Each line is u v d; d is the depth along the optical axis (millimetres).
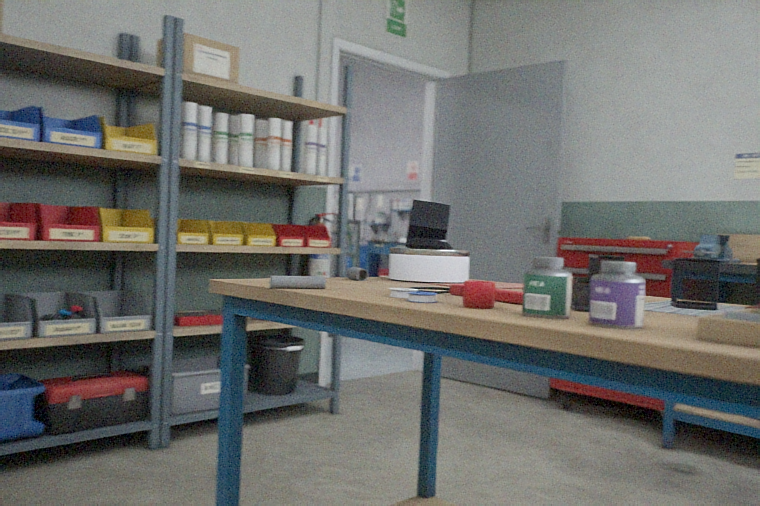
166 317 2891
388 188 10598
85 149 2626
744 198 3605
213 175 3349
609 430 3499
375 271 10332
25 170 2897
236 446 1534
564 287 1045
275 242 3330
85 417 2709
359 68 11102
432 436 2004
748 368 751
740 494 2660
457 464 2868
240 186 3636
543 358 953
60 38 2969
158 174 2858
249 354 3728
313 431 3253
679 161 3847
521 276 4237
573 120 4318
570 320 1030
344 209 3556
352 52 4138
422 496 2011
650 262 3491
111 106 3138
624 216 4072
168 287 2891
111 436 3041
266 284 1465
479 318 1011
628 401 3564
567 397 3889
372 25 4241
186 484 2513
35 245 2518
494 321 991
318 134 3522
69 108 3009
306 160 3448
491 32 4776
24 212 2604
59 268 3013
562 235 4362
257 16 3658
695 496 2617
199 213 3476
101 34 3090
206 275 3521
